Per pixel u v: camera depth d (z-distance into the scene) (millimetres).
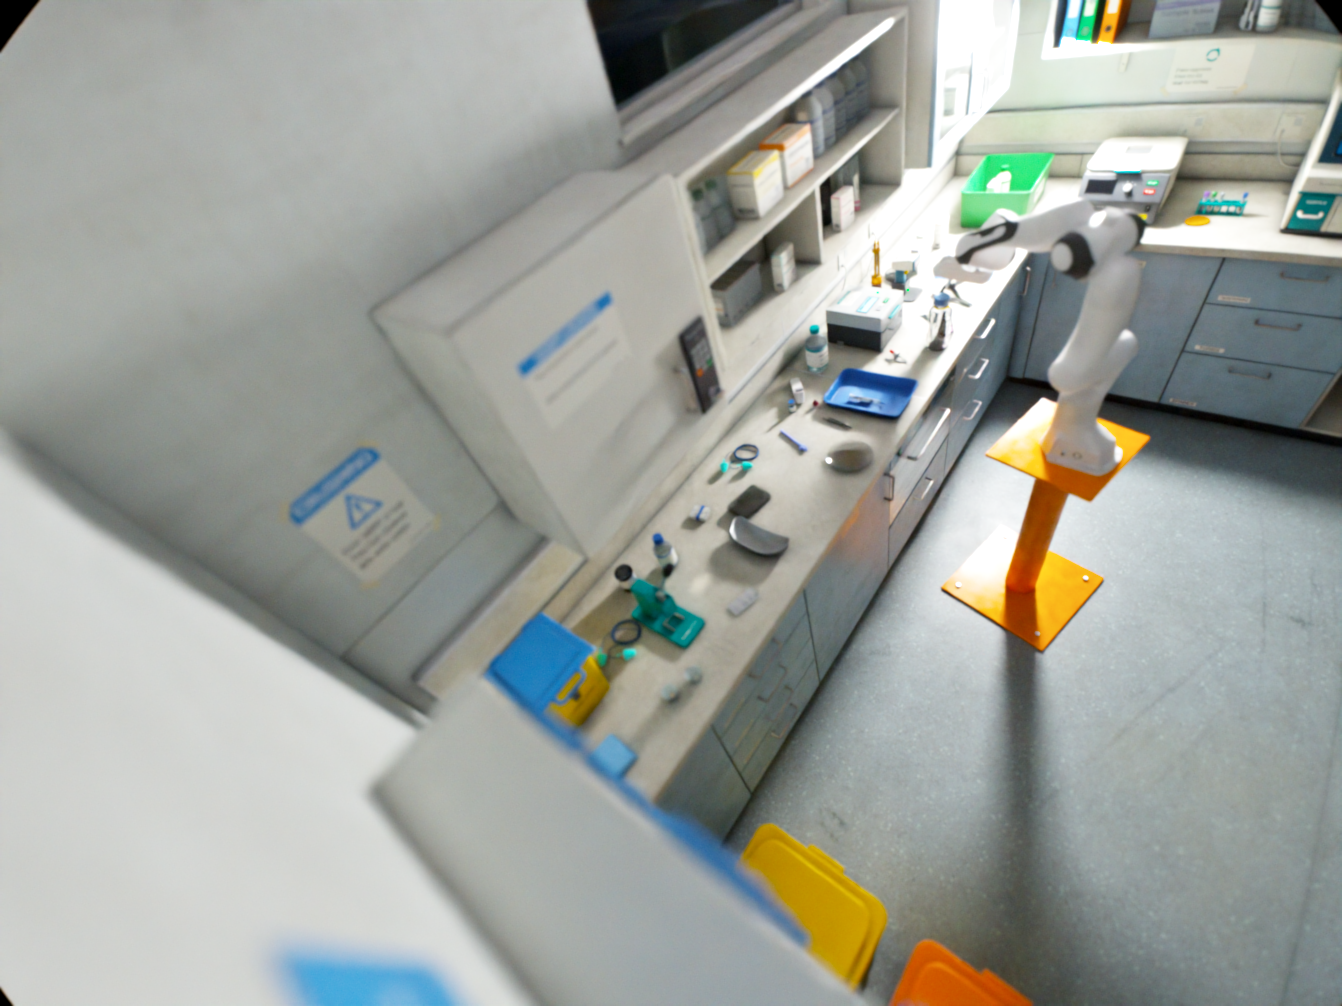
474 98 1112
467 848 560
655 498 1990
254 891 328
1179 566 2325
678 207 1222
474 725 646
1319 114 2119
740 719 1742
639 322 1250
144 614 588
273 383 1018
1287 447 2538
